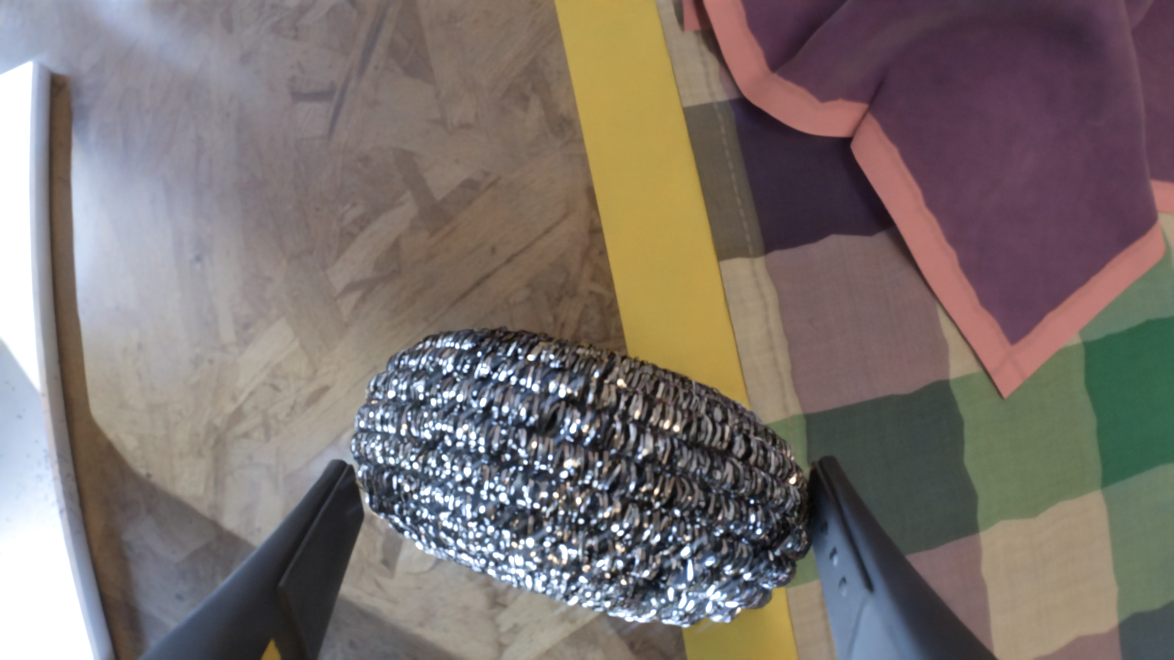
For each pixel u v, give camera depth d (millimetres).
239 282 183
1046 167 165
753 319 173
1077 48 148
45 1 198
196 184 187
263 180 185
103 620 172
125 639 174
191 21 193
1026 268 169
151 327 183
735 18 173
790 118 168
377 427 114
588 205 180
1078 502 163
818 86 164
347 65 187
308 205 184
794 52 177
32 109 183
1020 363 167
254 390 179
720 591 105
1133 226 165
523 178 181
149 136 189
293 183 185
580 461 103
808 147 177
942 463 167
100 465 180
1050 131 161
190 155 188
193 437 179
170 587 175
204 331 182
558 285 178
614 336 176
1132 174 161
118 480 179
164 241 185
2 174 181
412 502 107
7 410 173
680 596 112
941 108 164
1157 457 163
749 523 103
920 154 164
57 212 189
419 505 107
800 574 166
